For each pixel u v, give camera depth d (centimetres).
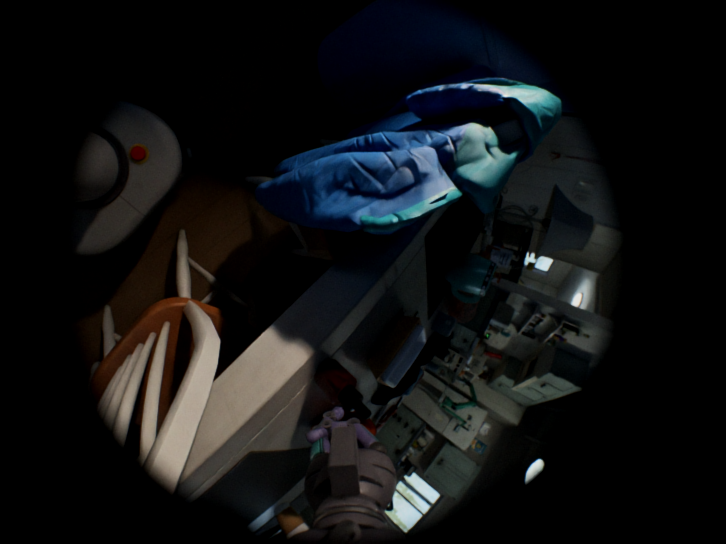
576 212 49.7
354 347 25.7
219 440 15.4
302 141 82.6
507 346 212.0
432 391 238.3
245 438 17.1
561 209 50.1
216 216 69.5
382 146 23.9
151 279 59.0
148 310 30.4
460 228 42.1
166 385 34.6
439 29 36.0
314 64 71.0
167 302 32.5
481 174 15.0
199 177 60.8
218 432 16.1
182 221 61.6
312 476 8.2
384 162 18.7
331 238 55.7
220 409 18.1
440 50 41.2
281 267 97.8
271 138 73.1
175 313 33.2
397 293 29.2
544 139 73.0
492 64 36.7
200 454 14.5
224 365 44.3
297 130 79.1
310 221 21.8
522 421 239.0
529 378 151.4
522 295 150.8
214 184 65.2
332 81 73.0
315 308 24.3
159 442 8.3
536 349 173.1
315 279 116.5
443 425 248.7
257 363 21.3
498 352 235.7
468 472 207.7
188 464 13.8
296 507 42.4
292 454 25.1
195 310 28.9
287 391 19.2
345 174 20.6
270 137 72.7
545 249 59.0
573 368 125.2
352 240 62.0
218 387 20.4
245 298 89.2
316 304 24.8
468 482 196.4
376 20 44.5
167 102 44.6
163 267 61.1
